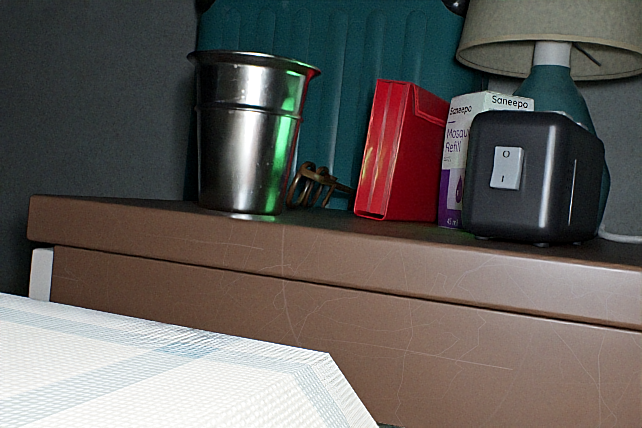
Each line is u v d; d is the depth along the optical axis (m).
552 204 0.327
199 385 0.106
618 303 0.267
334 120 0.827
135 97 1.246
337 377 0.131
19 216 1.333
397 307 0.297
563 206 0.332
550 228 0.328
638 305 0.265
